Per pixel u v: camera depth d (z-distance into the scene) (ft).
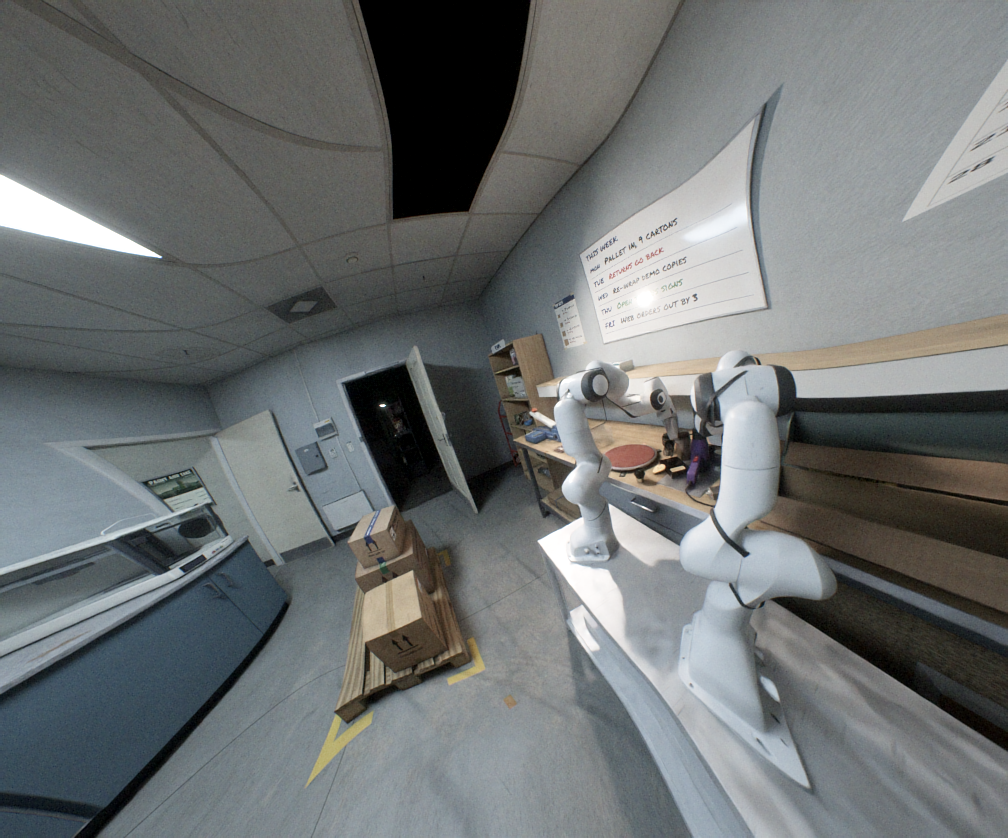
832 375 1.533
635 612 1.975
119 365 4.665
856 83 1.632
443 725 2.601
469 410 11.938
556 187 4.515
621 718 2.224
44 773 2.862
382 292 7.437
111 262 2.793
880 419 1.674
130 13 1.646
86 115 1.929
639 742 2.026
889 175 1.588
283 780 2.624
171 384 5.860
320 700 3.186
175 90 1.815
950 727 1.021
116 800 3.186
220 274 3.206
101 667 3.066
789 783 0.926
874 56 1.601
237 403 7.647
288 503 8.522
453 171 3.368
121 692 3.123
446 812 2.035
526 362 7.662
